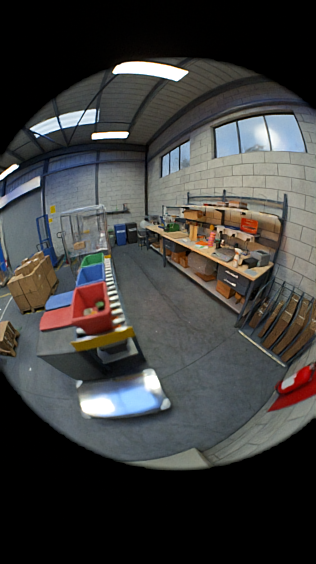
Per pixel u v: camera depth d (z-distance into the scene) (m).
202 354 1.313
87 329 0.653
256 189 1.591
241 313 1.524
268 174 1.306
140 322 1.778
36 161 1.611
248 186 1.693
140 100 1.284
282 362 0.907
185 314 1.963
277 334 1.050
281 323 1.012
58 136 1.398
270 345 1.134
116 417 0.366
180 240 2.542
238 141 1.488
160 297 2.342
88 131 2.114
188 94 1.122
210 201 2.534
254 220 1.658
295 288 1.374
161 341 1.497
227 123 1.411
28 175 1.748
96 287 0.933
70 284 2.494
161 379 1.009
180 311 2.025
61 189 3.246
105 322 0.713
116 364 1.103
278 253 1.573
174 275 3.080
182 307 2.111
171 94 1.140
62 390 0.477
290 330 0.914
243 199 1.870
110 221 5.137
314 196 0.817
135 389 0.666
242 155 1.516
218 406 0.666
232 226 2.150
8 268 2.225
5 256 1.968
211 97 1.065
